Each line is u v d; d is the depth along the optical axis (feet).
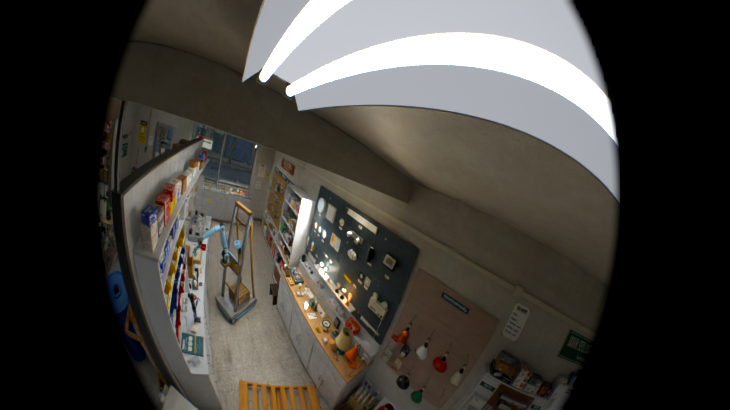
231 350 5.112
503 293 3.269
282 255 10.927
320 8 0.369
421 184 5.645
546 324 1.781
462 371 3.202
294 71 1.096
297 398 4.983
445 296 4.565
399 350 5.257
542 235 2.001
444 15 0.326
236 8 0.535
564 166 0.436
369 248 6.569
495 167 1.290
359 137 3.155
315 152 2.919
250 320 7.514
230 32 0.770
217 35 0.771
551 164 0.562
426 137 1.671
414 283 5.413
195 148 6.012
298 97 1.438
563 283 1.621
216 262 9.398
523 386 1.431
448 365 3.873
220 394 2.826
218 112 1.570
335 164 3.318
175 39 0.553
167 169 2.598
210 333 4.918
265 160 18.312
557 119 0.200
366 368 5.661
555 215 0.967
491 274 3.631
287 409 4.067
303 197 9.729
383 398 5.041
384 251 6.360
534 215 1.533
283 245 11.265
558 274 1.868
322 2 0.348
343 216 8.239
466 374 3.330
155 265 1.197
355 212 7.674
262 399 3.862
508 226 3.512
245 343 6.033
